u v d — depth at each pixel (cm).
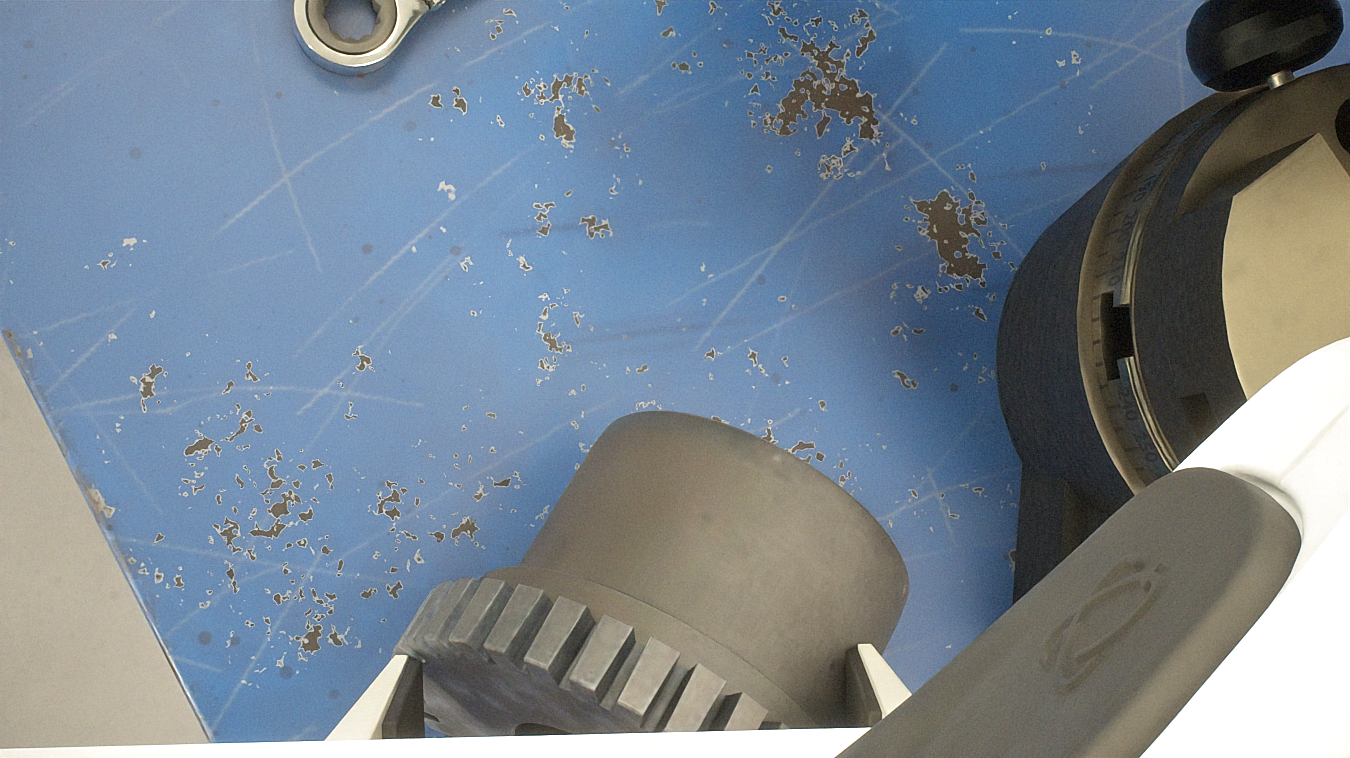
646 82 36.1
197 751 20.6
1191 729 7.4
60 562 105.4
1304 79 30.9
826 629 29.7
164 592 33.2
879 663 29.1
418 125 35.1
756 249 36.2
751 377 35.9
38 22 33.8
